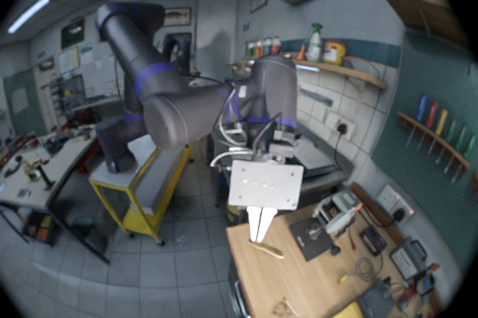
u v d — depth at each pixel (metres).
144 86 0.232
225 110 0.294
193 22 2.145
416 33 0.152
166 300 0.699
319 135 0.835
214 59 2.160
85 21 1.355
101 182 0.674
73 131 0.998
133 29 0.260
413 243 0.220
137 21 0.373
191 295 0.764
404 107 0.310
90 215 1.133
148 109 0.223
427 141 0.229
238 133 0.896
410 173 0.308
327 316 0.204
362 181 0.561
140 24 0.394
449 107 0.122
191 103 0.234
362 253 0.344
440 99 0.153
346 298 0.232
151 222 1.021
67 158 0.672
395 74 0.323
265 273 0.340
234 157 0.695
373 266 0.287
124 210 1.291
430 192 0.215
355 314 0.176
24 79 0.991
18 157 0.260
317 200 0.881
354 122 0.584
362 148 0.555
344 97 0.615
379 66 0.383
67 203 1.149
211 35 1.929
